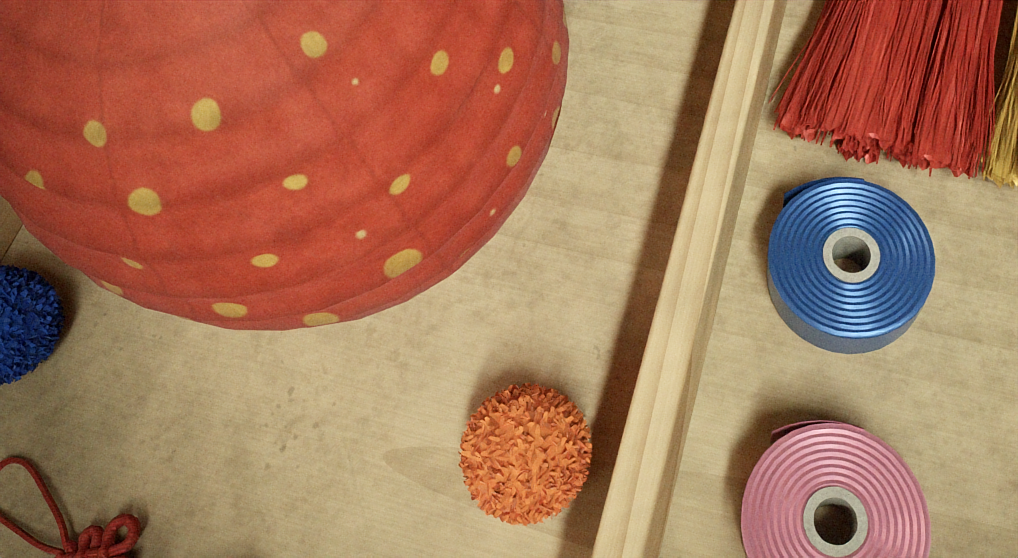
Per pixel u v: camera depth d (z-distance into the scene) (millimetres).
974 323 359
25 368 360
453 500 342
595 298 374
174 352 375
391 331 373
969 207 381
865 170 391
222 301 280
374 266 285
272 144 249
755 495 314
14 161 258
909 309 339
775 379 354
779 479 315
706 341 351
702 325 326
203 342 376
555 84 327
